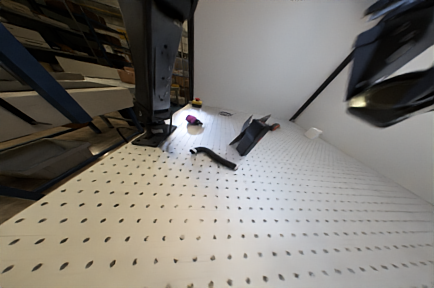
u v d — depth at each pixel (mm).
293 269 145
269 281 132
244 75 704
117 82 1122
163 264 127
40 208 149
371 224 227
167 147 320
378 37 96
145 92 210
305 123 849
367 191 321
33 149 755
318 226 202
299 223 200
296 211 220
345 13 498
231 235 164
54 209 151
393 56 104
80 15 1685
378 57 105
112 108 809
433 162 339
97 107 708
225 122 612
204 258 138
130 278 115
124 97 888
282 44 583
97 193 178
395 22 89
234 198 218
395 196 326
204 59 635
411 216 269
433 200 327
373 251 183
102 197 175
